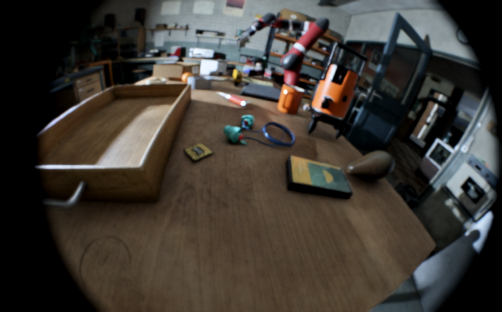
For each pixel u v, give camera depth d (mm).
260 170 237
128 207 126
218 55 2537
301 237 156
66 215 76
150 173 131
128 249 93
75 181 84
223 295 92
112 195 115
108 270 68
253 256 129
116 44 1643
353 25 2443
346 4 2014
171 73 611
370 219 195
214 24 2254
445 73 2187
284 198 201
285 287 108
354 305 93
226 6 2055
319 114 368
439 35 868
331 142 400
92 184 97
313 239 156
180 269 99
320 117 366
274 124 361
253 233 150
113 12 1301
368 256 143
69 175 78
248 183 209
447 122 2837
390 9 1443
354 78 299
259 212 174
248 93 586
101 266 67
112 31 1426
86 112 205
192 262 108
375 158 254
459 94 2261
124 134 210
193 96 475
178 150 229
